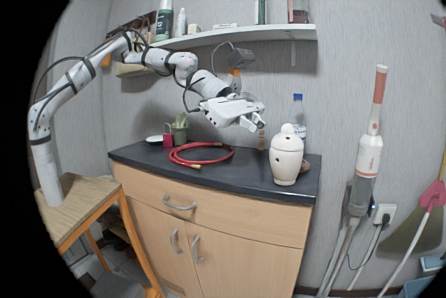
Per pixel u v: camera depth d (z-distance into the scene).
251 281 0.594
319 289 0.842
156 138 0.874
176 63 0.562
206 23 0.802
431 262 0.584
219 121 0.460
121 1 0.953
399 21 0.547
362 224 0.759
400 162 0.662
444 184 0.538
